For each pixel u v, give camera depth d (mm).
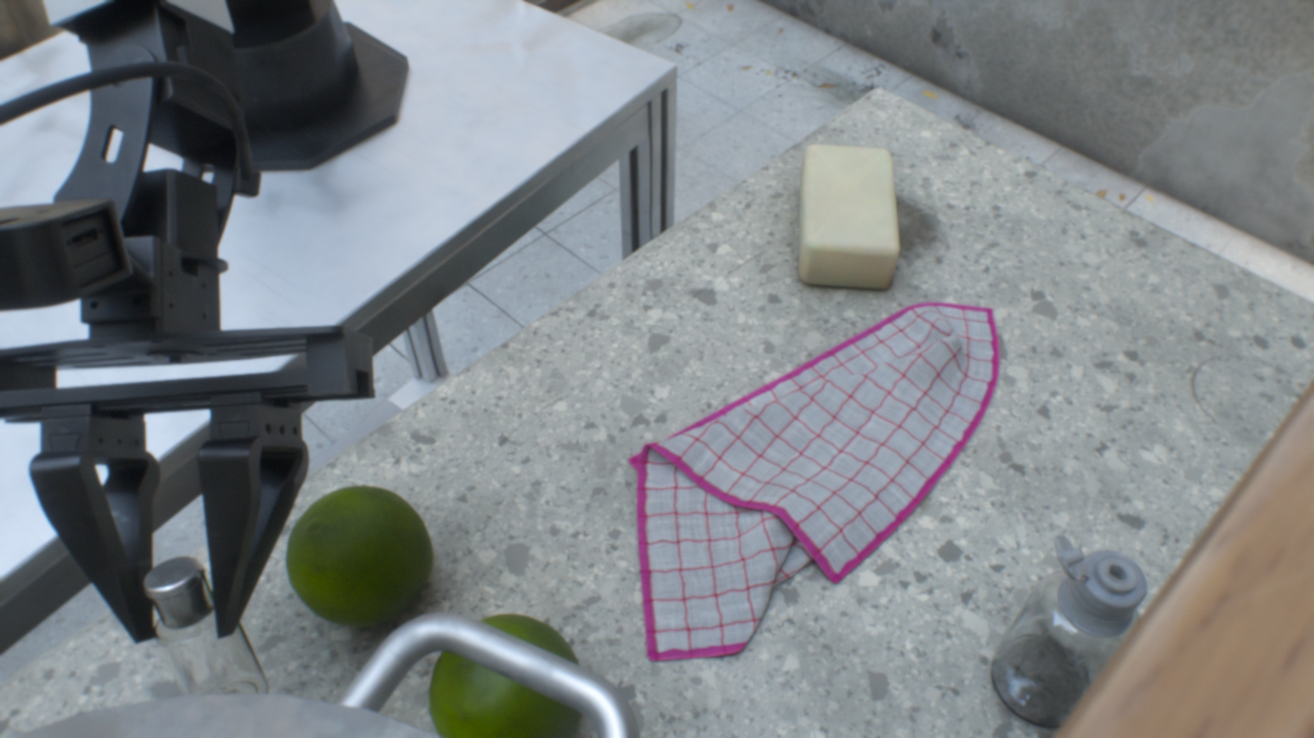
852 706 497
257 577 390
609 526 565
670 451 586
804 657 514
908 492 576
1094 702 91
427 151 785
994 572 546
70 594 585
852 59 2430
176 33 390
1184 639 94
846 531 551
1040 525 566
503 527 565
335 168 771
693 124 2255
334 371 369
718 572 541
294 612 530
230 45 421
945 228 732
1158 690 91
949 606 533
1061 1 2021
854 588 540
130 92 374
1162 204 2072
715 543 555
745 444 596
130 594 378
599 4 2600
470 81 848
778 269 704
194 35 396
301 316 667
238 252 708
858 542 551
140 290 353
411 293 715
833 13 2457
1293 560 99
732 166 2155
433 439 606
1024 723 491
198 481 628
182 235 385
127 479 402
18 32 2418
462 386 633
